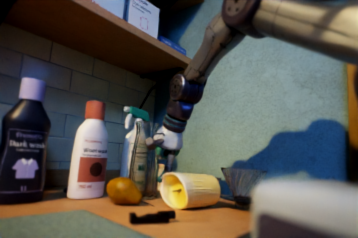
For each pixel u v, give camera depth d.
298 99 0.764
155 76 1.084
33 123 0.533
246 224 0.475
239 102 0.885
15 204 0.505
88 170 0.611
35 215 0.417
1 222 0.367
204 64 0.543
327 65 0.729
